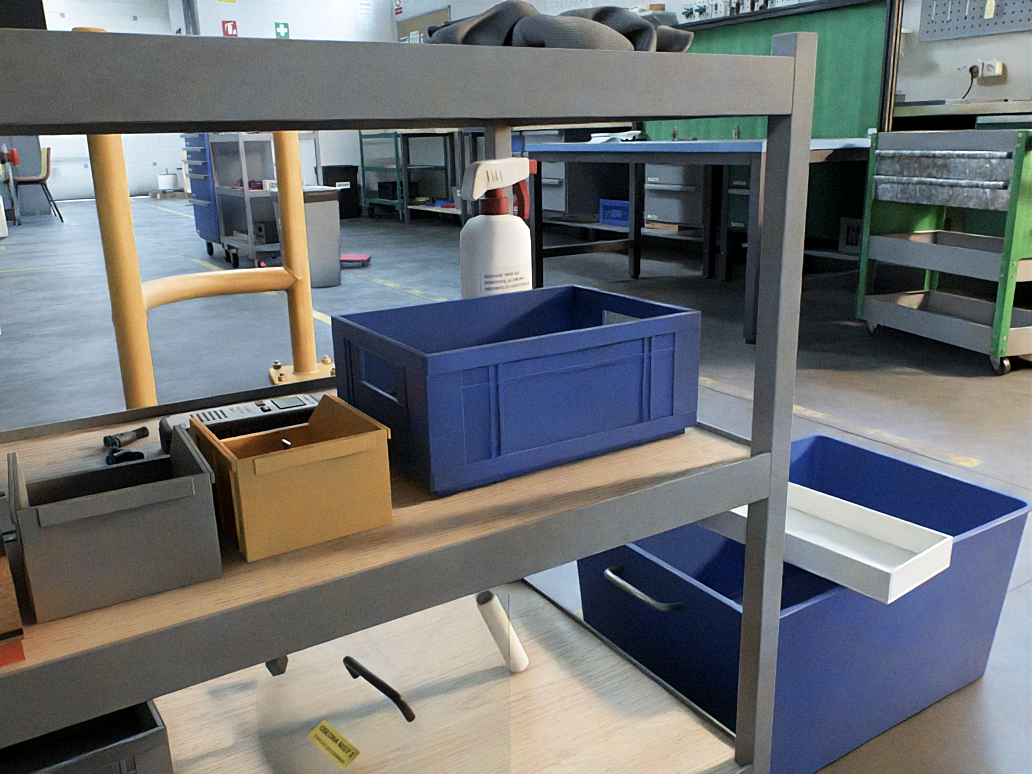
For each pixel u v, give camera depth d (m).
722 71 0.629
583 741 0.896
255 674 1.023
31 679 0.468
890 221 3.394
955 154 2.884
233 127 0.910
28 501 0.659
